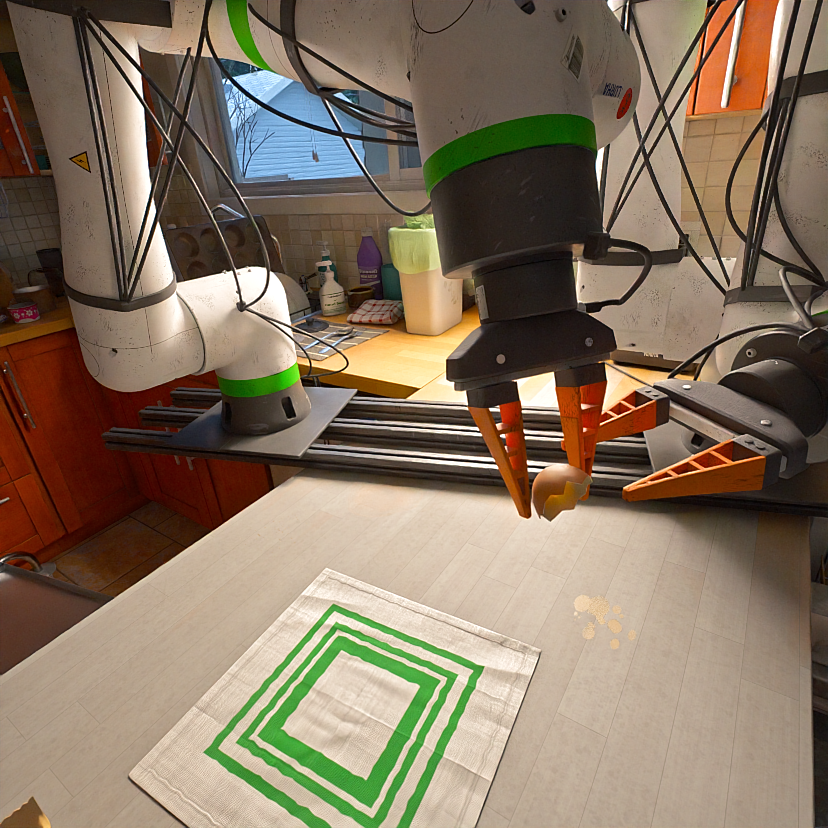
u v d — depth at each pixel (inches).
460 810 14.75
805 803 14.37
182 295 28.29
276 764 16.23
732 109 33.80
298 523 27.24
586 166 11.14
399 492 29.14
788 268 16.23
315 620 21.29
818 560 54.29
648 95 23.20
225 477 69.88
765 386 13.64
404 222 66.13
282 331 32.21
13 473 72.32
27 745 17.42
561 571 22.86
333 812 14.92
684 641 19.25
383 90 19.53
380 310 60.85
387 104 63.62
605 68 13.28
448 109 10.94
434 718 17.21
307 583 23.28
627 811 14.49
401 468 30.37
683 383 15.46
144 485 86.17
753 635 19.28
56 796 15.90
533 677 18.37
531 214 10.75
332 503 28.64
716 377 25.92
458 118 10.83
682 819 14.23
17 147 75.34
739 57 32.60
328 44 18.90
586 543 24.35
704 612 20.36
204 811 15.20
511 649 19.39
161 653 20.41
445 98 10.93
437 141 11.36
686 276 25.02
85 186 21.40
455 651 19.48
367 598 22.17
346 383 46.84
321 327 58.83
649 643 19.28
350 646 20.03
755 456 12.17
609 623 20.14
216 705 18.20
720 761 15.48
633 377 40.69
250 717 17.70
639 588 21.68
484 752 16.12
